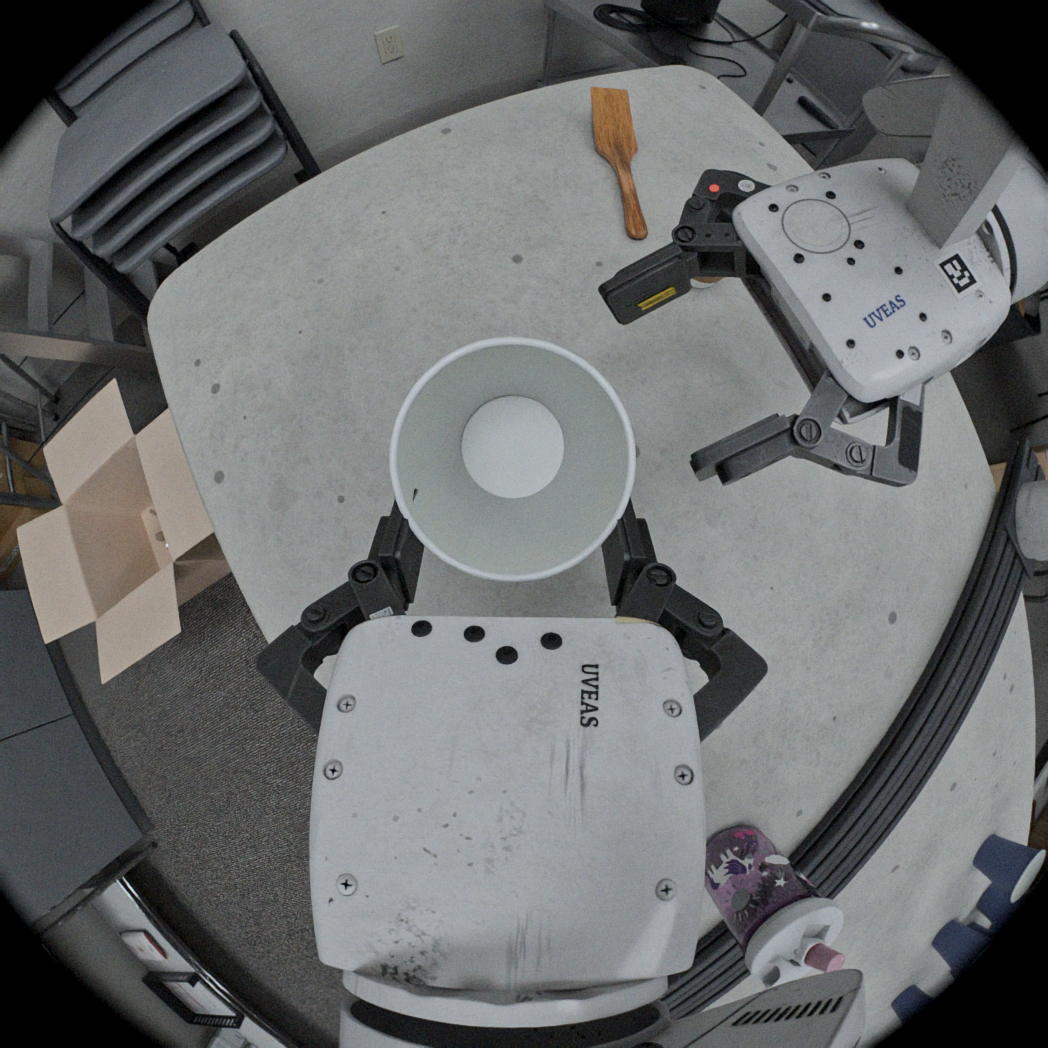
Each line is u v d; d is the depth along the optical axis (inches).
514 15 31.38
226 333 13.50
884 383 4.81
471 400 9.14
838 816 12.50
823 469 13.66
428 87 38.56
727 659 5.20
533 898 2.78
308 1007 38.03
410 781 3.54
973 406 44.80
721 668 5.11
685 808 3.41
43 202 20.76
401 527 6.40
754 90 24.84
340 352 13.53
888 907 12.68
